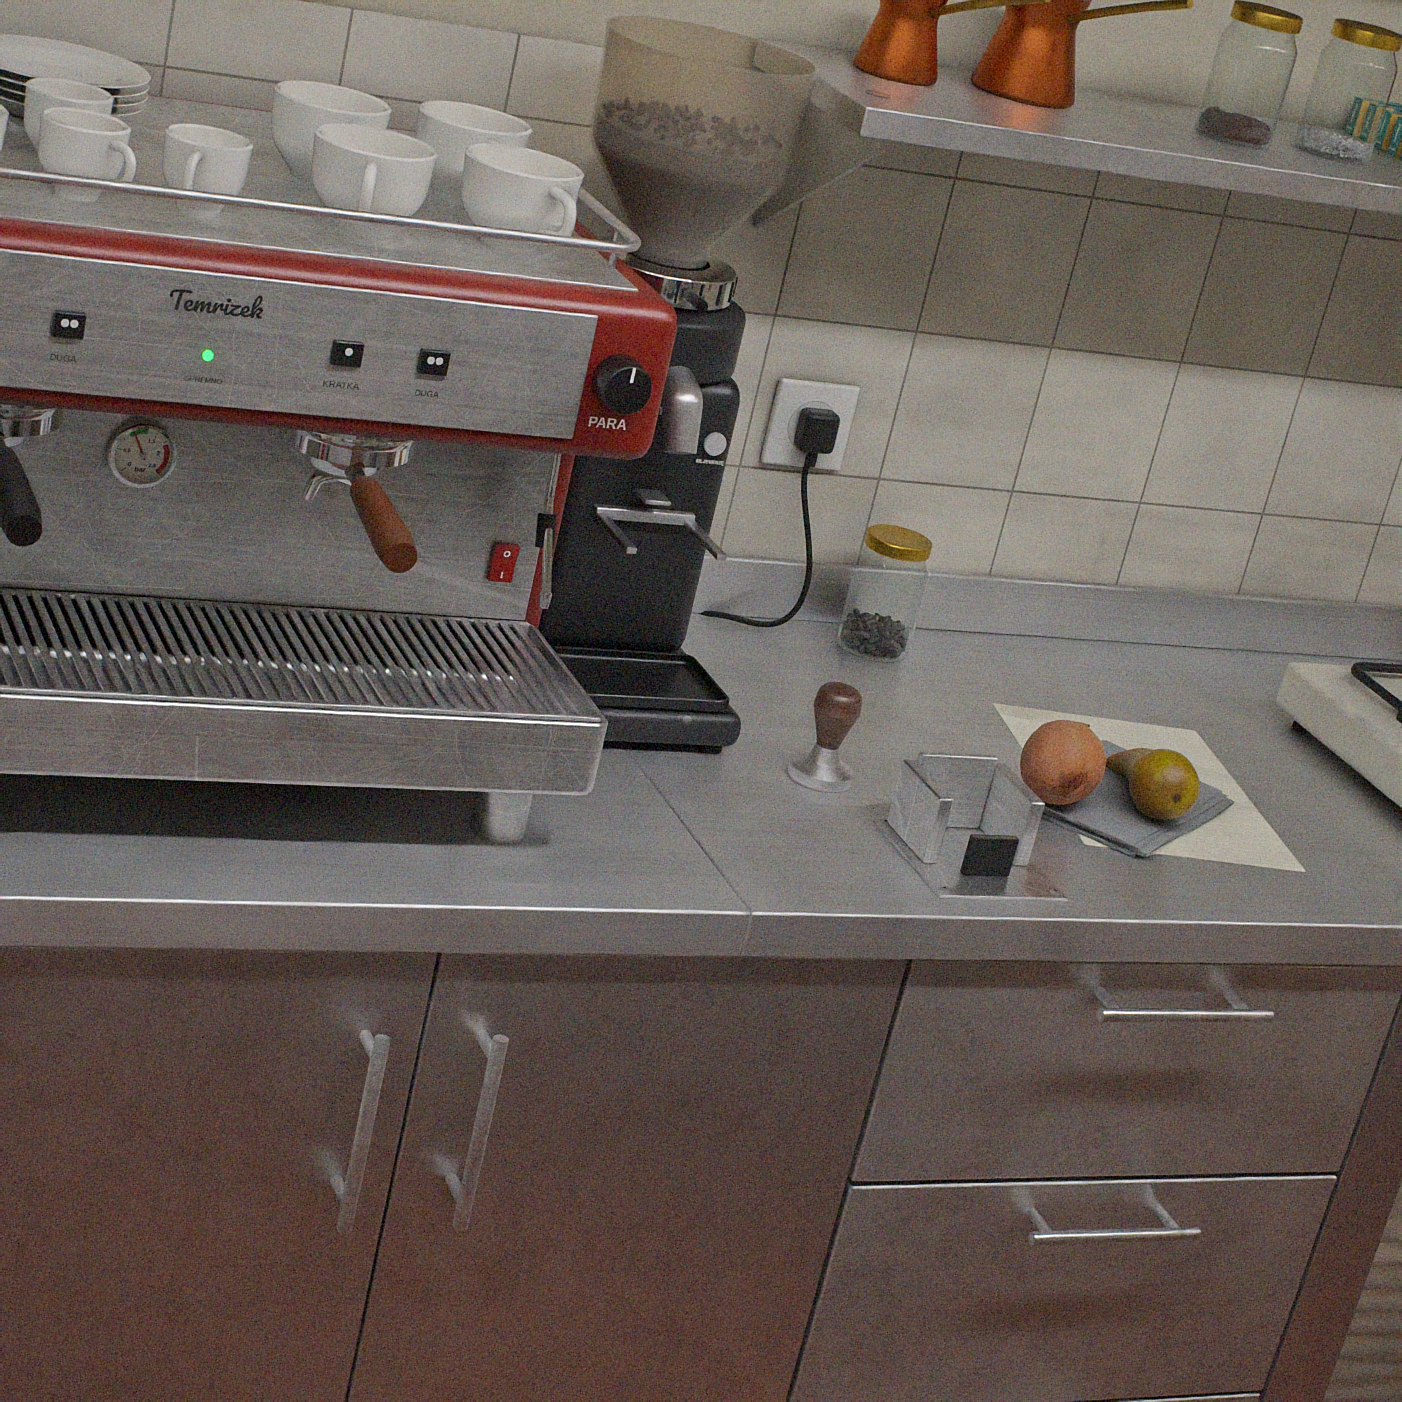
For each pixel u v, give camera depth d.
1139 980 2.462
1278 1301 2.695
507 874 2.233
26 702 2.041
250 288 2.020
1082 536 2.977
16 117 2.221
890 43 2.549
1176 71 2.791
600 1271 2.387
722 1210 2.406
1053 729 2.532
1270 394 2.985
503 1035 2.207
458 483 2.299
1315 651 3.142
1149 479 2.976
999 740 2.714
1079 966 2.431
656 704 2.486
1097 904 2.424
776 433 2.784
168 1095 2.164
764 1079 2.362
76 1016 2.107
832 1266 2.476
